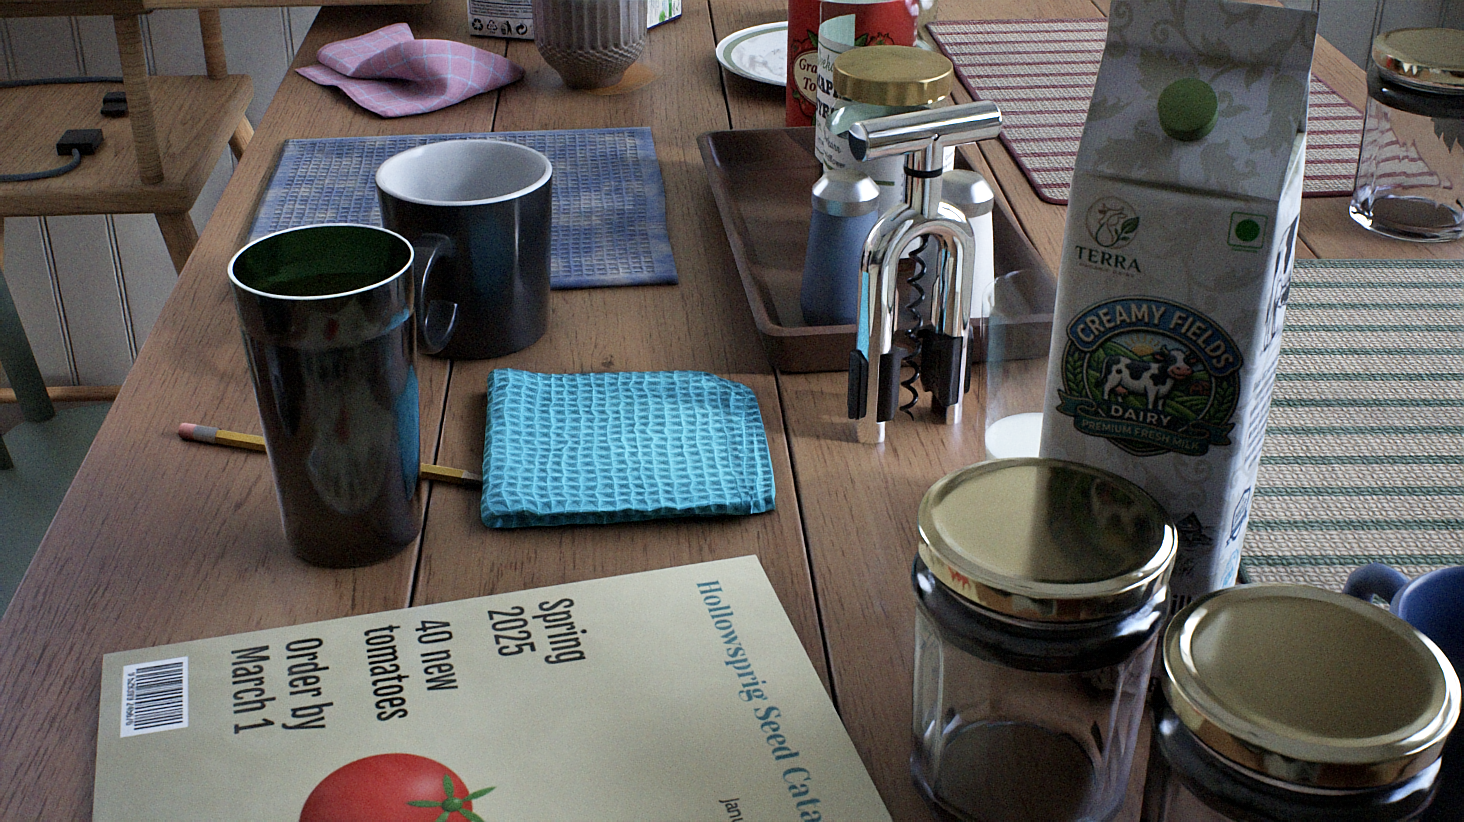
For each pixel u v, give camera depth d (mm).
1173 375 577
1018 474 581
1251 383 574
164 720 634
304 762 614
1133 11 563
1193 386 577
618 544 746
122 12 1464
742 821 589
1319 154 1162
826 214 886
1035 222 1061
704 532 754
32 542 1261
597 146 1163
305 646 674
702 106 1247
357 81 1274
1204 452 588
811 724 634
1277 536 749
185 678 656
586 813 592
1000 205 1007
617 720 636
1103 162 560
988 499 567
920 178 765
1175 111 545
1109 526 553
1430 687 480
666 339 919
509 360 897
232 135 1832
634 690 652
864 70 932
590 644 677
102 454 811
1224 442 585
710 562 727
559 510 751
